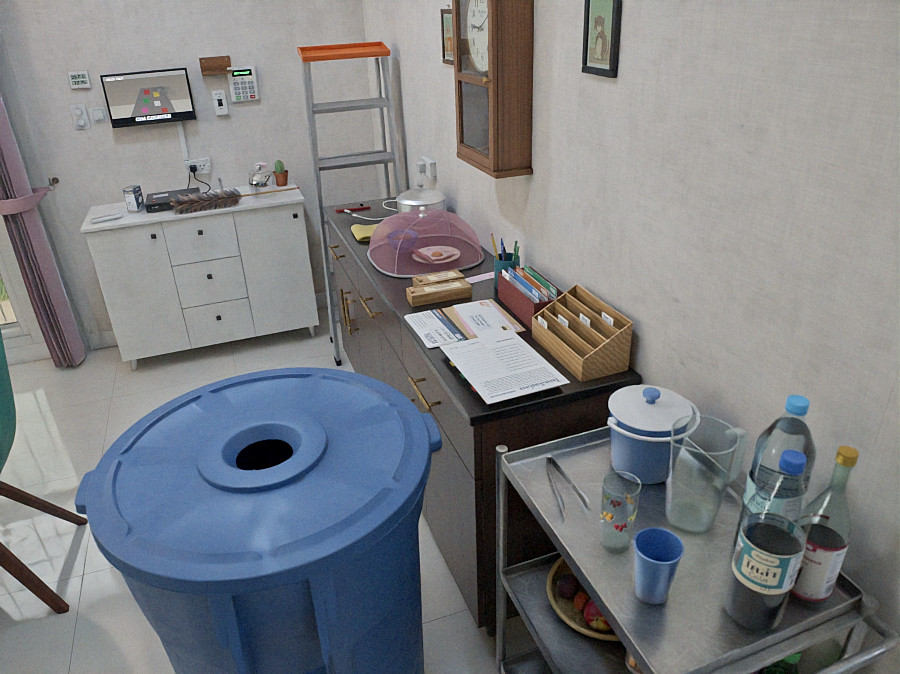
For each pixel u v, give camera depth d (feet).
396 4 9.355
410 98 9.587
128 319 10.670
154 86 10.392
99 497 4.112
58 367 11.323
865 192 3.087
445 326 6.073
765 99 3.545
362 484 4.149
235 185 11.683
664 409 4.241
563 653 4.509
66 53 9.945
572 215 5.804
